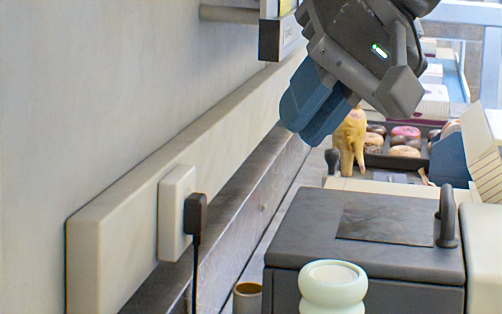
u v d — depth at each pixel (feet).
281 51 4.027
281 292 2.710
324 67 2.063
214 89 4.623
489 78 8.912
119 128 3.168
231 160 4.587
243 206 4.538
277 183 5.649
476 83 12.199
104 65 2.981
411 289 2.671
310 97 2.123
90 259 2.710
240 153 4.816
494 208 3.332
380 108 2.185
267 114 5.627
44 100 2.515
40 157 2.509
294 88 2.196
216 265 3.972
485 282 2.649
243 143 4.886
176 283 3.468
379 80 2.138
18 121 2.357
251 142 5.125
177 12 3.839
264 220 5.221
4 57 2.257
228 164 4.518
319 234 2.904
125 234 2.935
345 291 2.247
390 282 2.676
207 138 4.026
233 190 4.767
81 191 2.836
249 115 5.017
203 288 3.742
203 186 4.001
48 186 2.575
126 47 3.195
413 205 3.303
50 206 2.598
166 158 3.496
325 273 2.350
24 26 2.361
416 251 2.810
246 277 4.525
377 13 2.029
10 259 2.355
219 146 4.285
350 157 6.548
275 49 3.954
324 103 2.212
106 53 2.993
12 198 2.347
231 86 5.044
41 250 2.551
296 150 6.480
